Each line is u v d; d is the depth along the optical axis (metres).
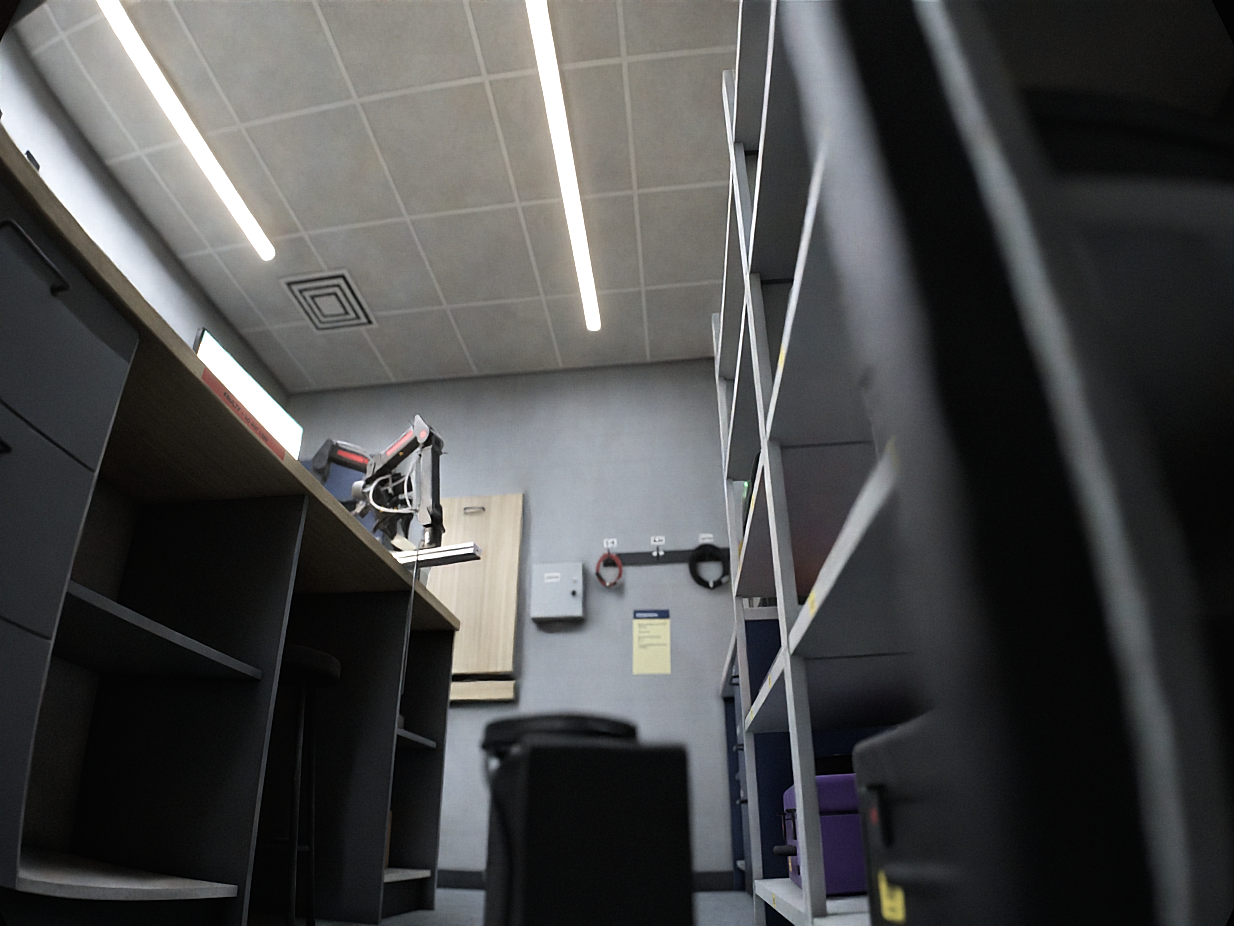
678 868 0.541
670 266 3.420
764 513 1.525
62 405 0.858
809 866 0.961
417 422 2.250
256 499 1.557
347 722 2.004
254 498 1.559
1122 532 0.246
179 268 3.280
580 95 2.610
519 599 3.608
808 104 1.065
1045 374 0.147
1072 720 0.118
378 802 1.901
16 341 0.773
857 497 1.456
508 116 2.684
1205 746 0.209
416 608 2.324
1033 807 0.113
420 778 2.361
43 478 0.820
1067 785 0.114
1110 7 0.544
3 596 0.739
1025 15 0.566
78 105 2.447
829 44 0.208
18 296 0.774
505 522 3.717
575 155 2.851
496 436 4.030
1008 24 0.576
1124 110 0.421
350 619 2.136
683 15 2.334
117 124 2.561
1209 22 0.522
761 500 1.465
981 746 0.123
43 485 0.819
